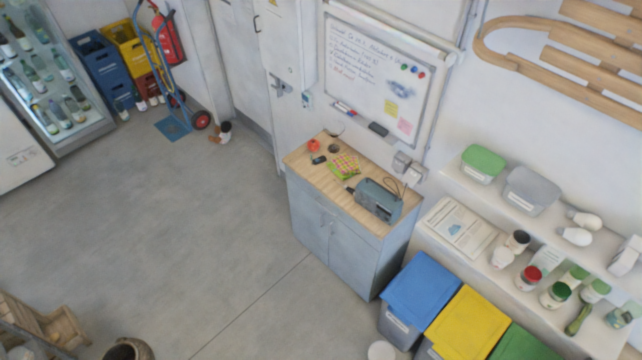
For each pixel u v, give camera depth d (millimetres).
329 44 1843
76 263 2784
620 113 890
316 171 2108
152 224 2986
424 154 1789
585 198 1349
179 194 3162
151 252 2838
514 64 996
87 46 3527
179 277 2717
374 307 2582
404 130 1806
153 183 3233
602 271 1246
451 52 1363
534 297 1535
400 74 1627
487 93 1392
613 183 1247
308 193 2197
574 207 1401
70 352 2330
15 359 1846
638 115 863
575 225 1353
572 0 796
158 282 2694
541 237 1328
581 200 1365
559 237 1324
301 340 2453
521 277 1588
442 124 1631
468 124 1533
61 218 3021
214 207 3083
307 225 2501
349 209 1954
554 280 1579
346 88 1940
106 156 3421
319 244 2542
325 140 2252
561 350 1914
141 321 2528
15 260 2799
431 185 1911
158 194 3163
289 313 2559
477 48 1063
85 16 3439
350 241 2158
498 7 1193
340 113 2119
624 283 1221
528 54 1209
